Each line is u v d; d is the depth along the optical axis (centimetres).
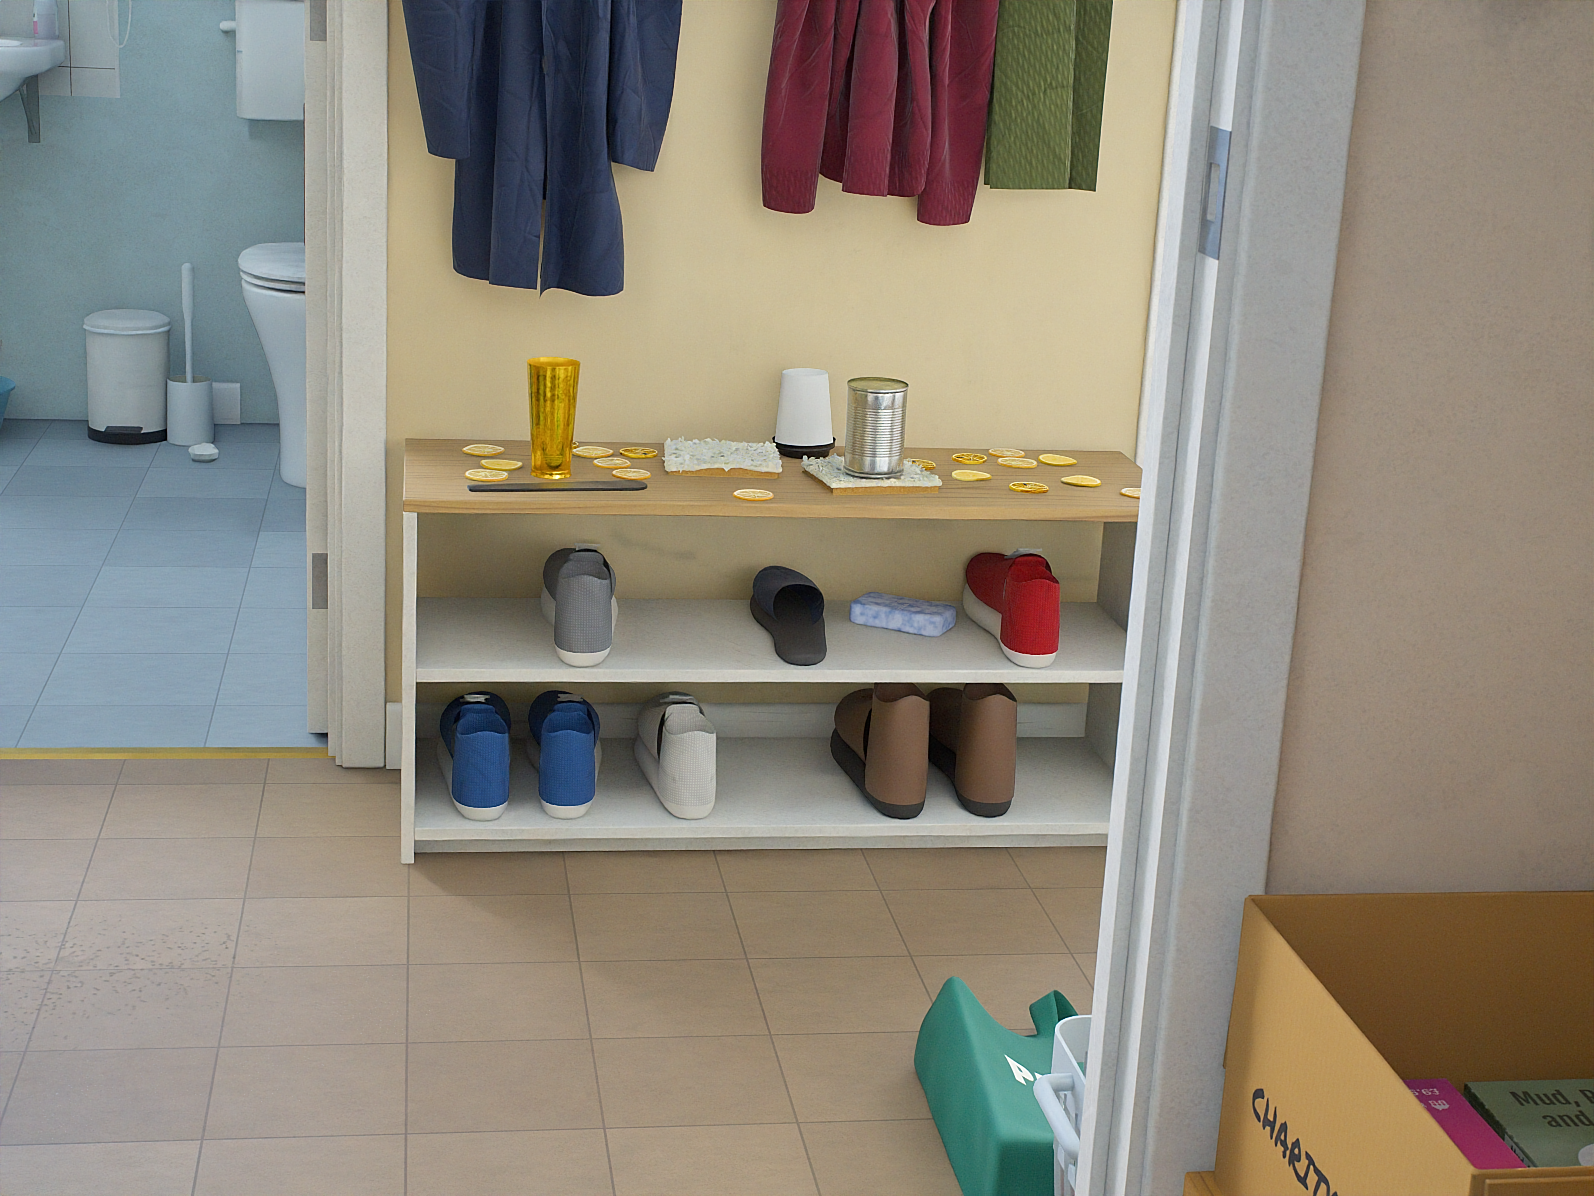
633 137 294.4
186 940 265.7
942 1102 230.5
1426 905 143.0
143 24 499.8
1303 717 142.4
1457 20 131.9
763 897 285.9
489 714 298.8
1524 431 139.4
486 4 290.9
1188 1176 147.0
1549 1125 140.6
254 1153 221.6
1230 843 142.4
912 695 296.5
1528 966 145.3
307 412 318.5
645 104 298.0
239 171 511.1
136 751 321.7
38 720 332.8
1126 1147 149.3
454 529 315.2
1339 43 129.8
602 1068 241.5
